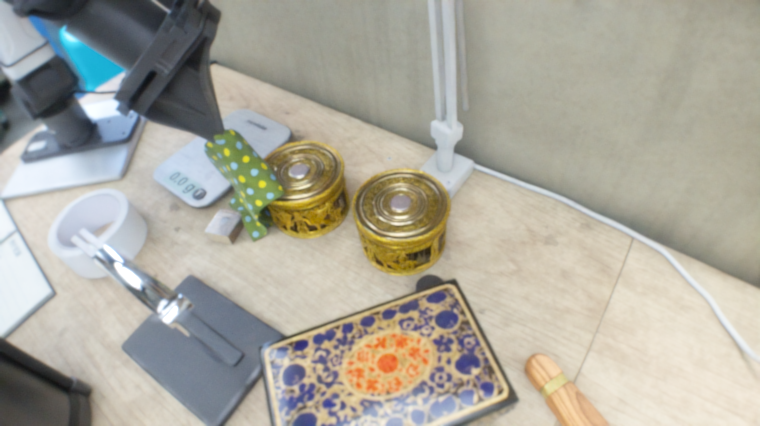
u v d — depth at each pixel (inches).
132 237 17.68
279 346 9.24
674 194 14.88
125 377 14.39
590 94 14.39
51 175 21.77
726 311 14.28
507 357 14.04
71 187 21.34
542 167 18.02
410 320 9.27
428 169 19.10
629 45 12.40
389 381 8.41
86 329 15.75
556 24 13.41
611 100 14.05
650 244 16.31
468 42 15.98
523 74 15.50
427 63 17.92
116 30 10.55
